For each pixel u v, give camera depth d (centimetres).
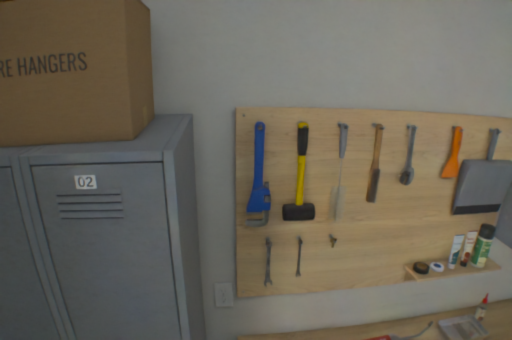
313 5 92.3
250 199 103.6
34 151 57.7
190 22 90.7
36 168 56.1
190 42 92.7
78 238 61.8
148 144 62.0
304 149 99.7
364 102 104.3
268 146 104.1
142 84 74.9
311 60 98.1
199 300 107.0
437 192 116.8
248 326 131.6
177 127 79.1
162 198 60.8
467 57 102.0
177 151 63.3
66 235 61.3
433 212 119.7
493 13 97.1
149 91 84.3
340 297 131.3
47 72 58.0
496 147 113.2
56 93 59.6
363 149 107.8
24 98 58.8
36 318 67.7
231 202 111.6
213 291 123.6
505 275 140.7
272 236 115.5
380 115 104.3
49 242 61.5
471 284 139.1
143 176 59.0
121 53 59.1
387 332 132.6
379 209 116.4
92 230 61.5
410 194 115.7
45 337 69.9
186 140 80.7
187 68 95.2
